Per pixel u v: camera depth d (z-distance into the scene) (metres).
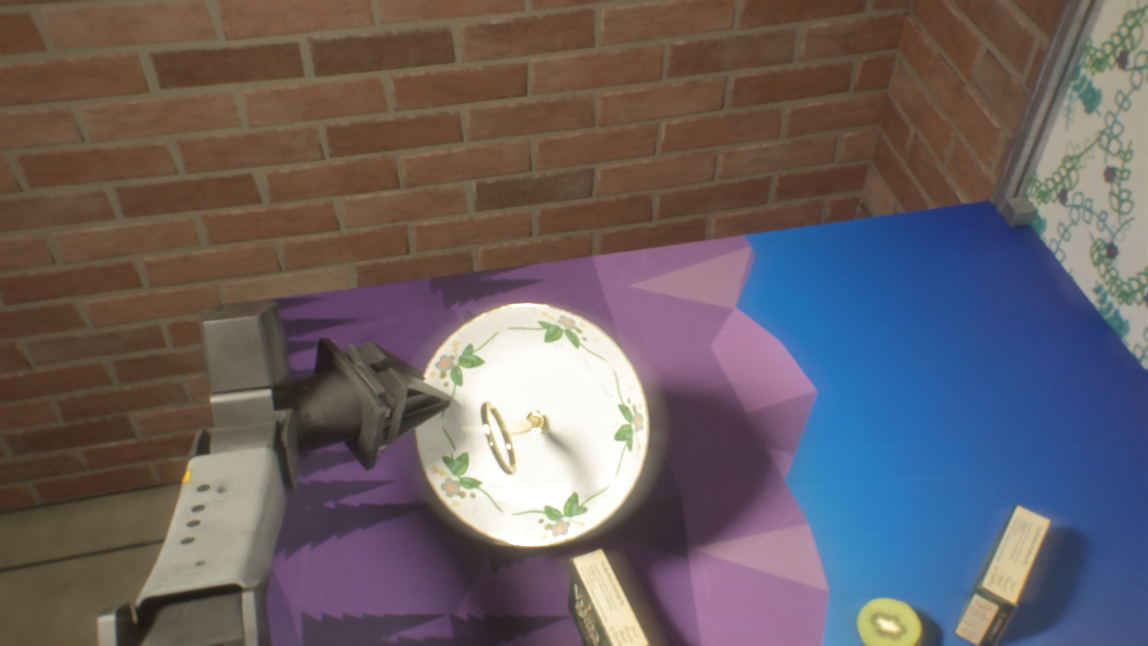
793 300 1.411
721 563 1.140
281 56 1.673
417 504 1.191
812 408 1.285
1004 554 1.047
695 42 1.804
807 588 1.121
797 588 1.121
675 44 1.798
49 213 1.786
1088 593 1.122
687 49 1.810
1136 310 1.328
